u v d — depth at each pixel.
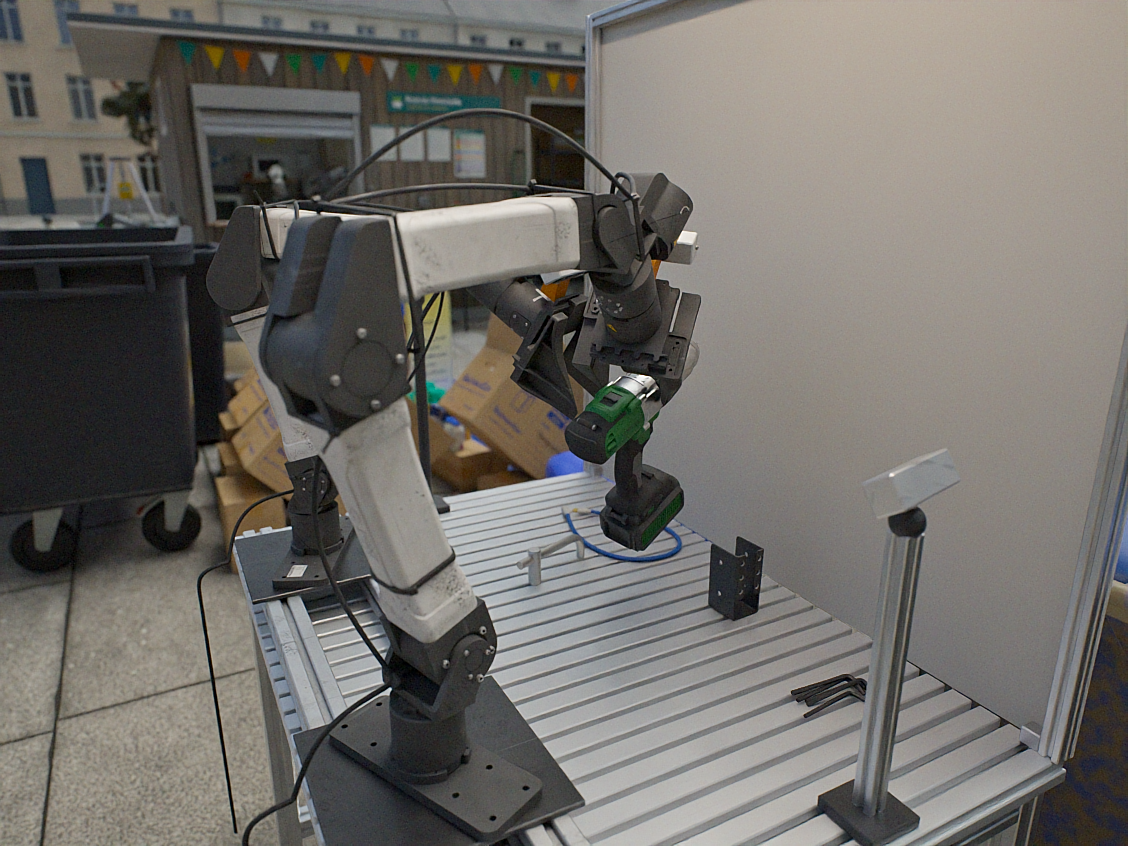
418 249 0.532
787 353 1.012
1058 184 0.689
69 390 2.497
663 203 0.711
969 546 0.817
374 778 0.665
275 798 1.338
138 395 2.584
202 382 3.932
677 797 0.707
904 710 0.823
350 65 6.752
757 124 1.003
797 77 0.934
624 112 1.261
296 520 1.035
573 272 0.869
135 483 2.668
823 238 0.933
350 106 6.682
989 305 0.761
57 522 2.688
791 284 0.989
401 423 0.547
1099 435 0.688
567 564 1.154
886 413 0.887
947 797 0.706
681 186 1.158
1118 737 0.877
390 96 6.959
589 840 0.667
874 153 0.853
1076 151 0.673
